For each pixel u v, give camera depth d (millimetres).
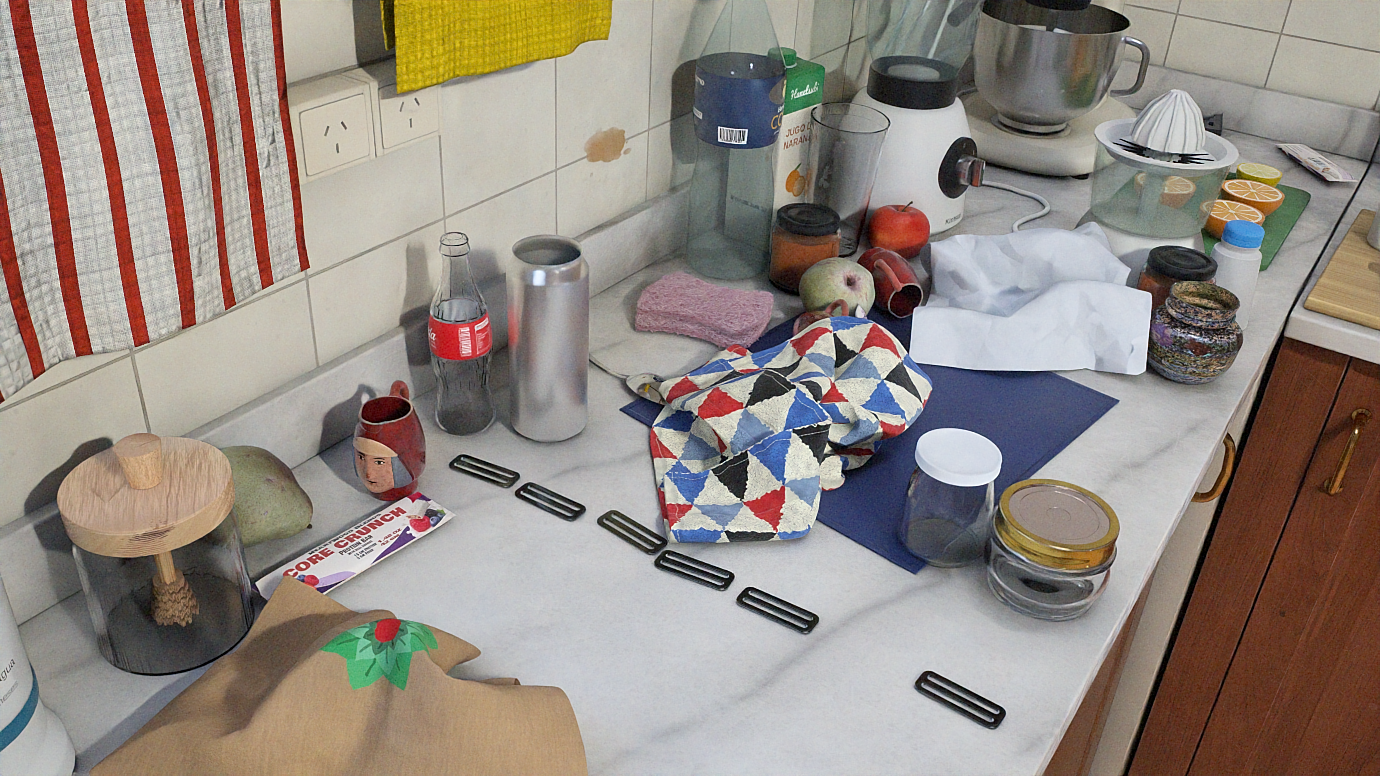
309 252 917
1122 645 1448
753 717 765
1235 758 1620
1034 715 779
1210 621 1556
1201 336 1118
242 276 789
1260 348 1229
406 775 667
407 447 908
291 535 878
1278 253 1438
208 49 708
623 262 1269
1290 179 1657
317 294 938
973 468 862
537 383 974
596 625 828
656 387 1071
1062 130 1658
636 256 1286
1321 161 1680
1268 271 1392
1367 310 1282
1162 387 1150
